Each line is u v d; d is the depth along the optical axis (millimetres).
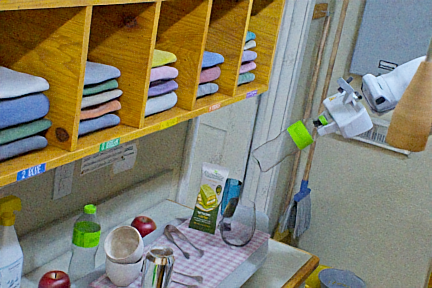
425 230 3360
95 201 2033
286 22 3135
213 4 1910
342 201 3515
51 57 1322
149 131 1583
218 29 1918
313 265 2143
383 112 1765
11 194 1699
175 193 2478
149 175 2272
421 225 3364
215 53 1897
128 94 1538
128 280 1637
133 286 1667
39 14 1315
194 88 1724
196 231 1992
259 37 2115
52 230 1853
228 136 3344
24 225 1778
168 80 1701
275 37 2093
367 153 3411
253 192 3374
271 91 3231
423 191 3328
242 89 2037
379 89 1706
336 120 1744
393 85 1743
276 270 2049
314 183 3563
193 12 1685
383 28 3162
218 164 3411
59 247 1905
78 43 1289
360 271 3546
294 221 3369
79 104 1327
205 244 1928
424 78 263
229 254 1898
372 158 3405
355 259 3545
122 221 2162
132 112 1542
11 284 1623
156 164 2292
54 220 1884
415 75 265
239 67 1921
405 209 3382
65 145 1348
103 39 1539
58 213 1890
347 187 3489
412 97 264
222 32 1914
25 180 1729
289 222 3384
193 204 3517
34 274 1815
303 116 3350
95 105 1484
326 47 3400
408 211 3378
